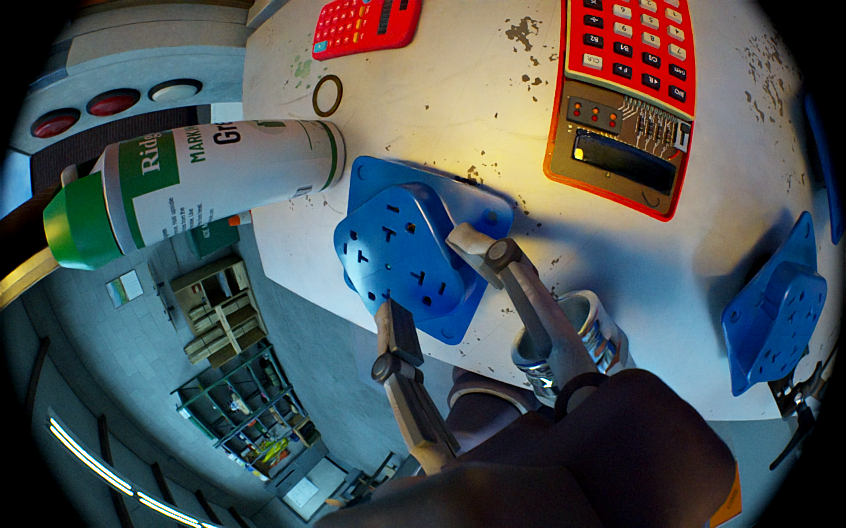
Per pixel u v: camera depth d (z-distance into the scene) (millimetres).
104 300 1073
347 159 185
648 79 55
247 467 2561
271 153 127
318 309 1882
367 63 143
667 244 93
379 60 138
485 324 178
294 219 253
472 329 186
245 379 3044
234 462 2650
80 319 728
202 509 1435
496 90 115
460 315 150
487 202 117
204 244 1959
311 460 4428
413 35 120
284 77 187
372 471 3793
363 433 2714
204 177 93
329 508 3524
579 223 120
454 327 156
